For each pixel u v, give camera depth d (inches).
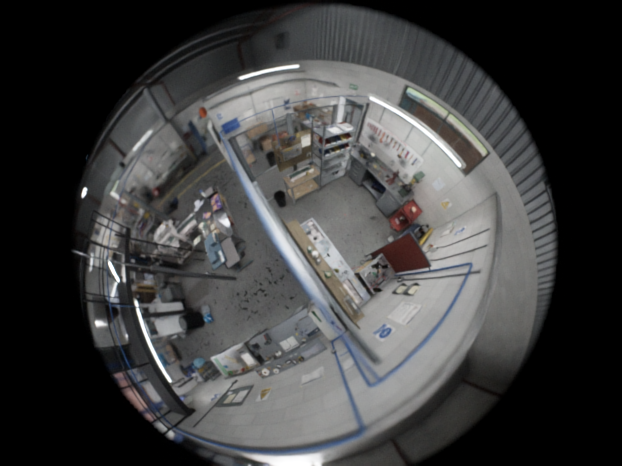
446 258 52.36
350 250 129.47
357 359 38.90
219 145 111.00
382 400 15.59
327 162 118.24
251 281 120.26
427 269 62.15
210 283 117.72
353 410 15.25
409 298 53.72
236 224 135.26
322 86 91.89
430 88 26.93
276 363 56.83
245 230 133.50
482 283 20.02
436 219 99.18
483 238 30.89
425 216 110.66
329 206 141.45
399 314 48.68
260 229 133.90
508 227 27.58
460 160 27.92
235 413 21.11
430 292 43.73
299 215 138.23
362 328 59.95
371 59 33.15
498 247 19.39
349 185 149.63
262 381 49.43
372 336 47.83
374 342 42.94
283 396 32.28
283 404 26.99
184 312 93.63
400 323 42.56
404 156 91.64
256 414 21.58
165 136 81.87
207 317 102.78
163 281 86.55
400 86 41.95
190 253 116.67
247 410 24.05
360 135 117.37
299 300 116.92
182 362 82.44
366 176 134.26
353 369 34.40
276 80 81.93
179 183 157.69
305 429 13.22
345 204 142.51
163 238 79.80
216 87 112.90
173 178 152.64
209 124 83.74
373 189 139.11
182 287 113.89
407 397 12.29
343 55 40.96
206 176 157.10
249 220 136.49
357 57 37.71
